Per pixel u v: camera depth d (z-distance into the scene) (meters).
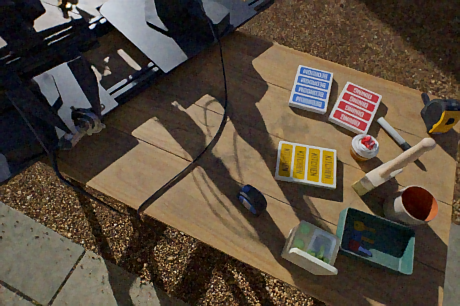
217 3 0.799
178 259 1.291
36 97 0.328
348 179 0.669
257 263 0.583
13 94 0.311
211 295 1.226
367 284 0.568
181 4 0.786
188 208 0.633
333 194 0.652
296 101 0.751
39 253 1.292
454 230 1.361
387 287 0.566
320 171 0.660
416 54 1.889
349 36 1.962
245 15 0.857
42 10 0.334
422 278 0.574
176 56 0.778
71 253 1.293
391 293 0.561
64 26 0.322
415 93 0.788
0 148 0.585
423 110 0.745
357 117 0.730
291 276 0.573
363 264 0.585
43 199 1.410
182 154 0.694
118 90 0.739
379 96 0.762
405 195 0.635
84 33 0.335
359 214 0.608
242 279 1.260
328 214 0.631
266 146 0.707
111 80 0.796
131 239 1.328
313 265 0.491
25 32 0.304
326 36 1.953
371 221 0.618
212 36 0.802
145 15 0.838
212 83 0.795
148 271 1.265
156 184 0.658
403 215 0.566
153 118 0.740
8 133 0.601
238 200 0.643
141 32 0.818
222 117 0.744
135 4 0.874
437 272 0.580
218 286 1.246
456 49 1.918
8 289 1.226
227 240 0.603
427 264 0.587
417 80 1.783
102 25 0.849
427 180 0.671
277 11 2.071
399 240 0.603
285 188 0.657
